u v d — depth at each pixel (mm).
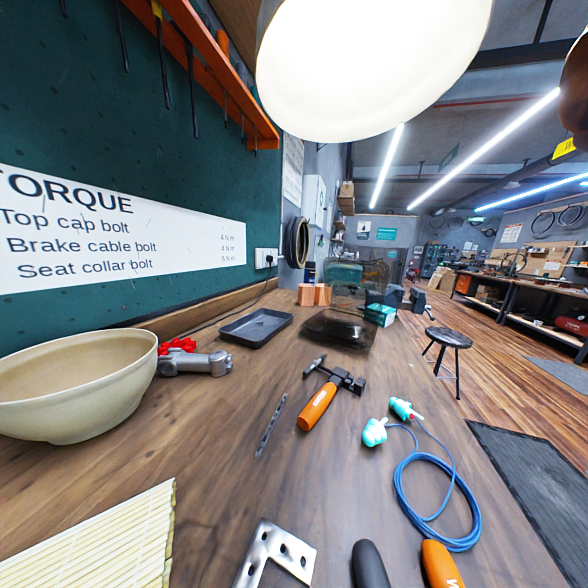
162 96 391
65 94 269
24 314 262
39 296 273
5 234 239
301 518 186
